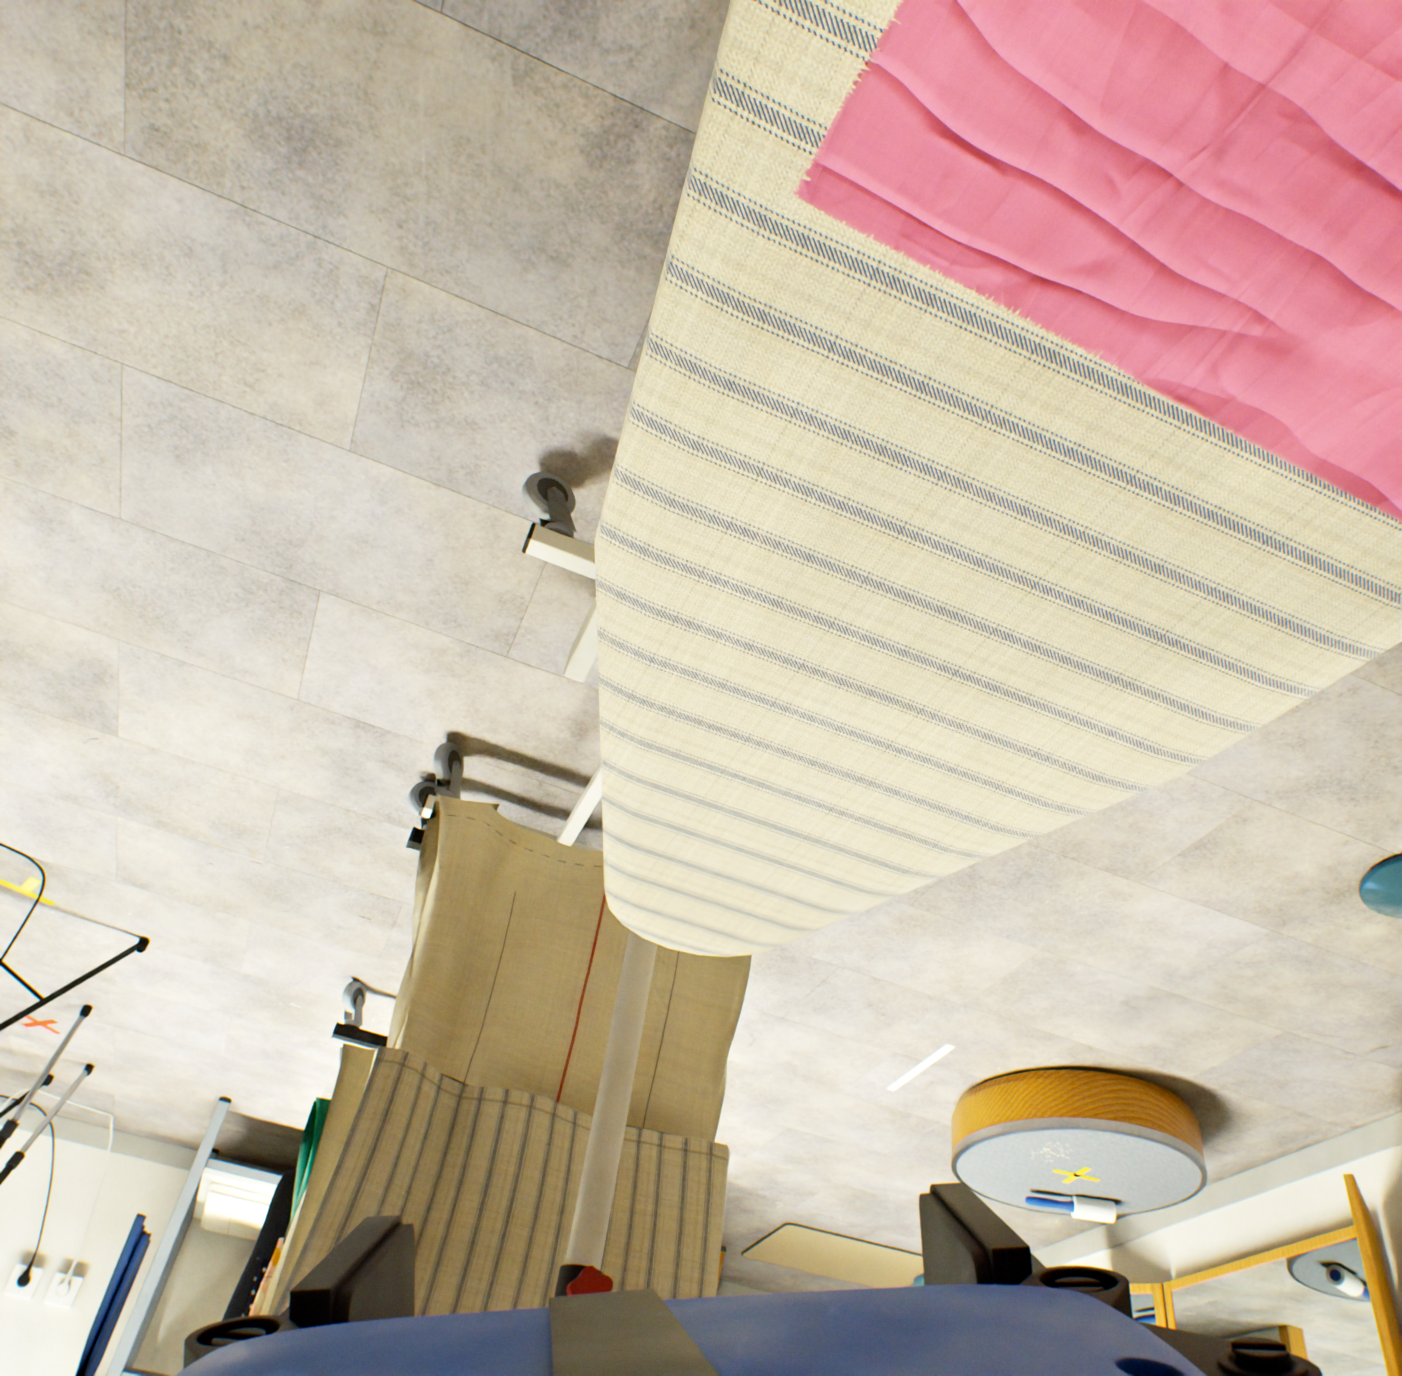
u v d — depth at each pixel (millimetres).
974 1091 2886
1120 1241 3444
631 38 1160
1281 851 2030
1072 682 502
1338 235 344
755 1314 112
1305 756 1837
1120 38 312
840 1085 3003
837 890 651
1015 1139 2744
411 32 1181
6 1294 3648
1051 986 2483
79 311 1487
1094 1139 2688
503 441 1561
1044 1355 99
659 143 1235
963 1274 158
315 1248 1174
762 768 575
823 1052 2867
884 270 371
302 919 2674
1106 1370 96
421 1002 1459
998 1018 2621
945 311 379
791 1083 3031
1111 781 550
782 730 551
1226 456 407
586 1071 1504
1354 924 2170
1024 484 427
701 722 554
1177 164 335
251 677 2016
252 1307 1758
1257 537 432
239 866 2523
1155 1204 2948
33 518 1784
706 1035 1589
